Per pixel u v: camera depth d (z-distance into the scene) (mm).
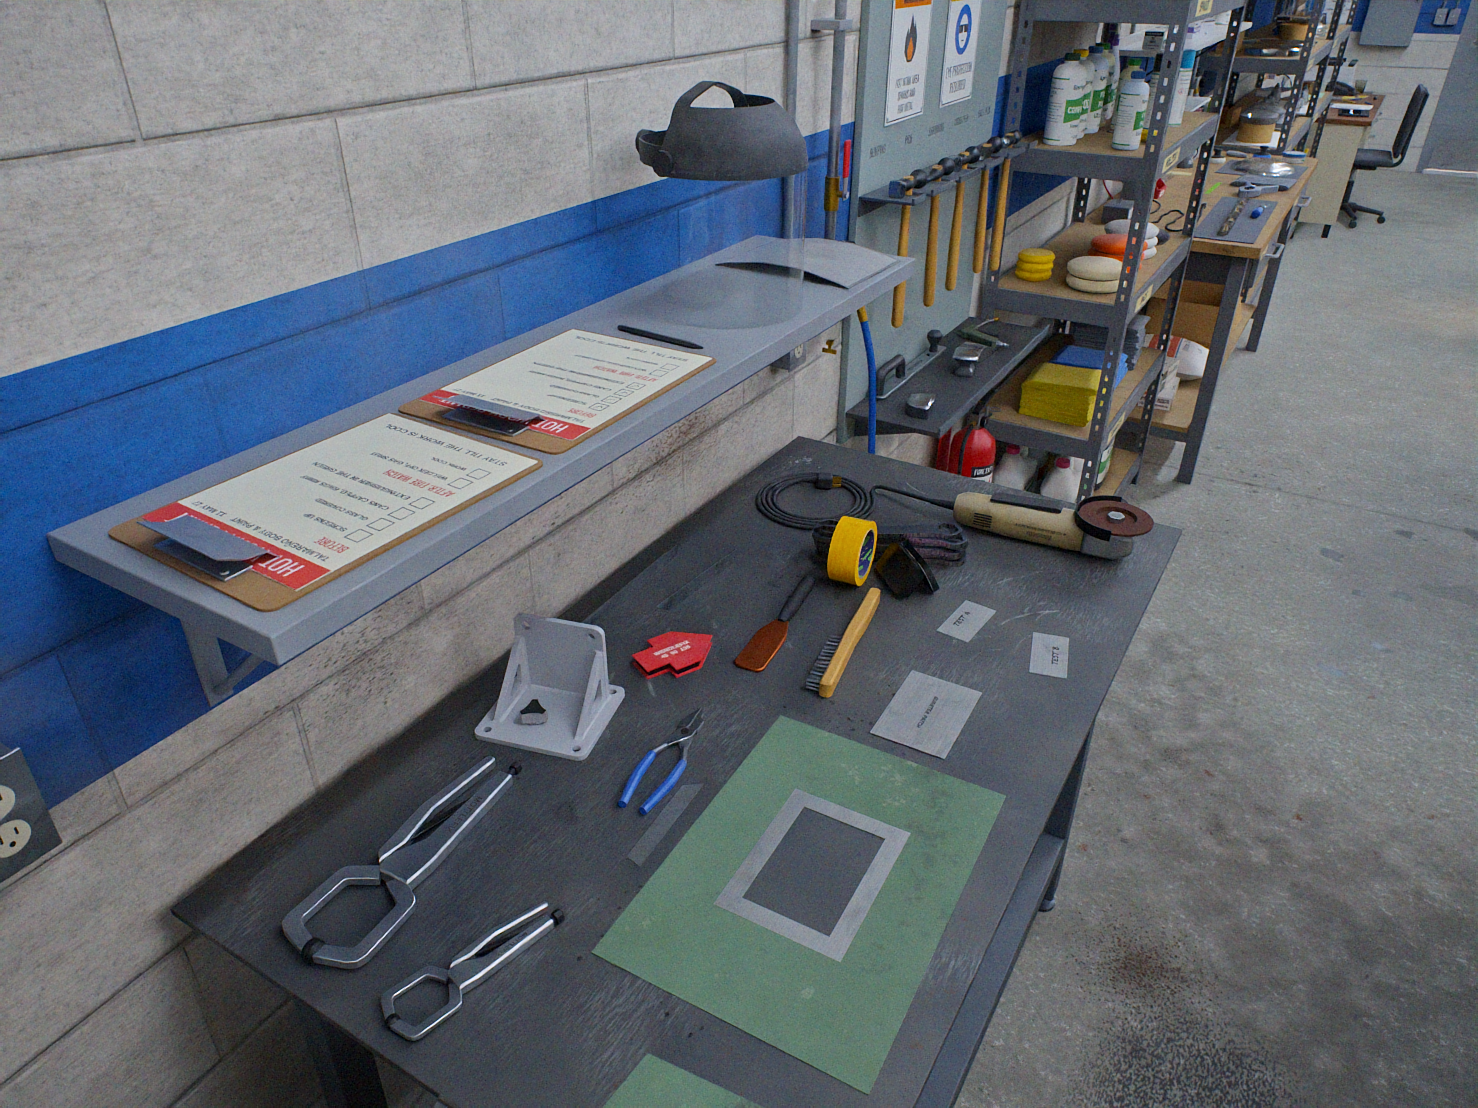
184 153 920
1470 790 2500
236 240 983
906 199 2059
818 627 1525
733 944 1043
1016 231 3152
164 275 933
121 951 1084
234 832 1170
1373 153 7225
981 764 1272
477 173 1221
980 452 2912
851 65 1953
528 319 1364
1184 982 2039
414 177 1143
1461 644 3014
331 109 1033
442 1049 947
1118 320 2805
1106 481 3653
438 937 1052
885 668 1439
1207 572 3355
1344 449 4160
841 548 1568
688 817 1195
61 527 912
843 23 1767
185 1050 1194
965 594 1602
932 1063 935
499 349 1308
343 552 865
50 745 959
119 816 1040
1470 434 4283
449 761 1277
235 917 1075
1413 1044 1929
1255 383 4777
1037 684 1409
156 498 959
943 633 1511
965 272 2781
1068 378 3106
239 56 940
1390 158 7132
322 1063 1233
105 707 995
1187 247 3427
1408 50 8681
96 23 833
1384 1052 1914
